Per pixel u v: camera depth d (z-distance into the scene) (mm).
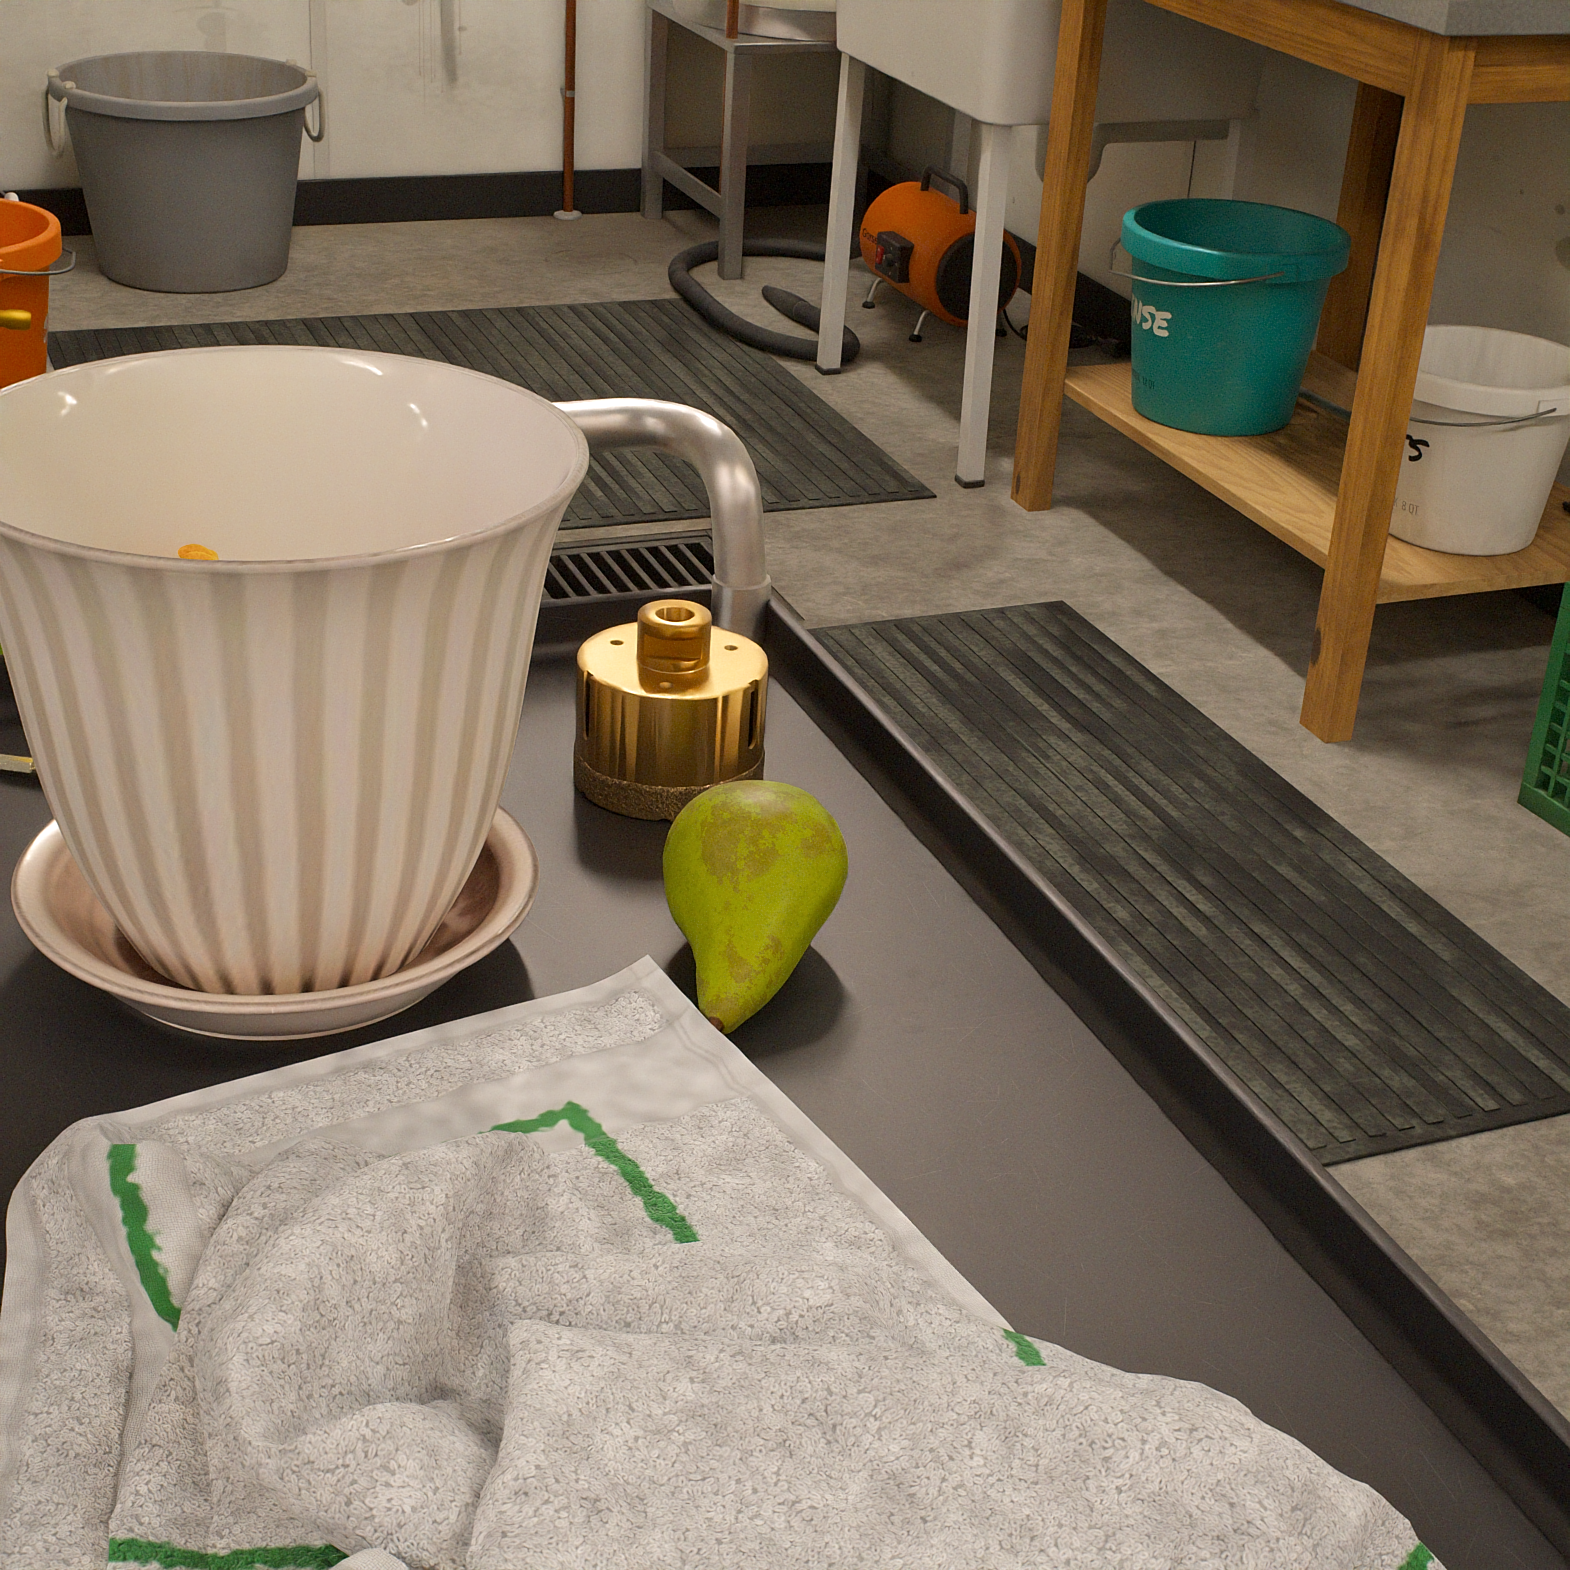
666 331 4293
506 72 4834
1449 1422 620
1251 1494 515
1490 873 2683
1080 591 3345
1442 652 3227
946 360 4258
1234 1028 2355
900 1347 553
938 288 4263
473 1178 612
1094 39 3305
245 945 722
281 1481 512
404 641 671
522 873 789
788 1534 513
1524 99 2682
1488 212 3397
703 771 878
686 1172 690
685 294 4444
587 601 1007
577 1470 517
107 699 672
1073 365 4273
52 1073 723
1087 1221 687
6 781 884
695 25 4597
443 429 788
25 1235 647
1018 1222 685
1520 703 3094
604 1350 551
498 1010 760
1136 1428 526
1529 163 3305
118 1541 542
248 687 662
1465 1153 2204
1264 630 3259
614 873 849
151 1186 616
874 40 3746
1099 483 3738
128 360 778
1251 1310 656
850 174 3982
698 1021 747
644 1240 662
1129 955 2467
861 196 5165
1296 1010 2395
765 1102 722
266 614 647
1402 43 2665
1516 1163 2194
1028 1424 531
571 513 3484
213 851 695
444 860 735
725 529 1005
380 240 4748
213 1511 553
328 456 801
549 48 4844
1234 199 3653
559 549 3384
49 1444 580
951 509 3601
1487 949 2523
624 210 5041
